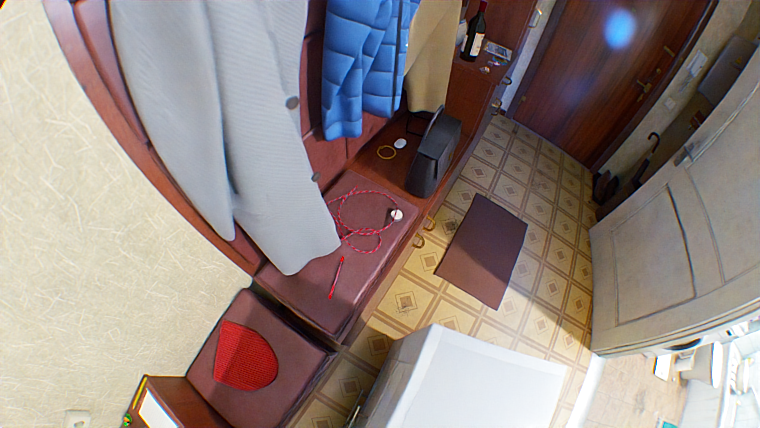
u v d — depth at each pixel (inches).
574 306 50.23
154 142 8.57
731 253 13.18
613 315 41.27
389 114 25.90
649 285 33.05
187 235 17.51
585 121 62.37
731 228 13.66
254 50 8.46
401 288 49.54
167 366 18.65
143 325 14.43
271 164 14.53
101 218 8.51
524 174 67.67
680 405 31.77
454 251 53.88
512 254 54.86
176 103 7.67
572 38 44.87
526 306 49.66
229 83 8.94
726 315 12.04
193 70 6.54
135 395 12.94
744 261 10.02
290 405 23.22
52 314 4.46
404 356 23.21
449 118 35.63
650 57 31.60
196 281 20.68
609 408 36.90
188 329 21.38
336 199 34.58
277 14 11.19
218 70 8.10
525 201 62.96
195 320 22.26
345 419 36.60
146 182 11.50
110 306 10.36
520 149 72.79
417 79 33.24
